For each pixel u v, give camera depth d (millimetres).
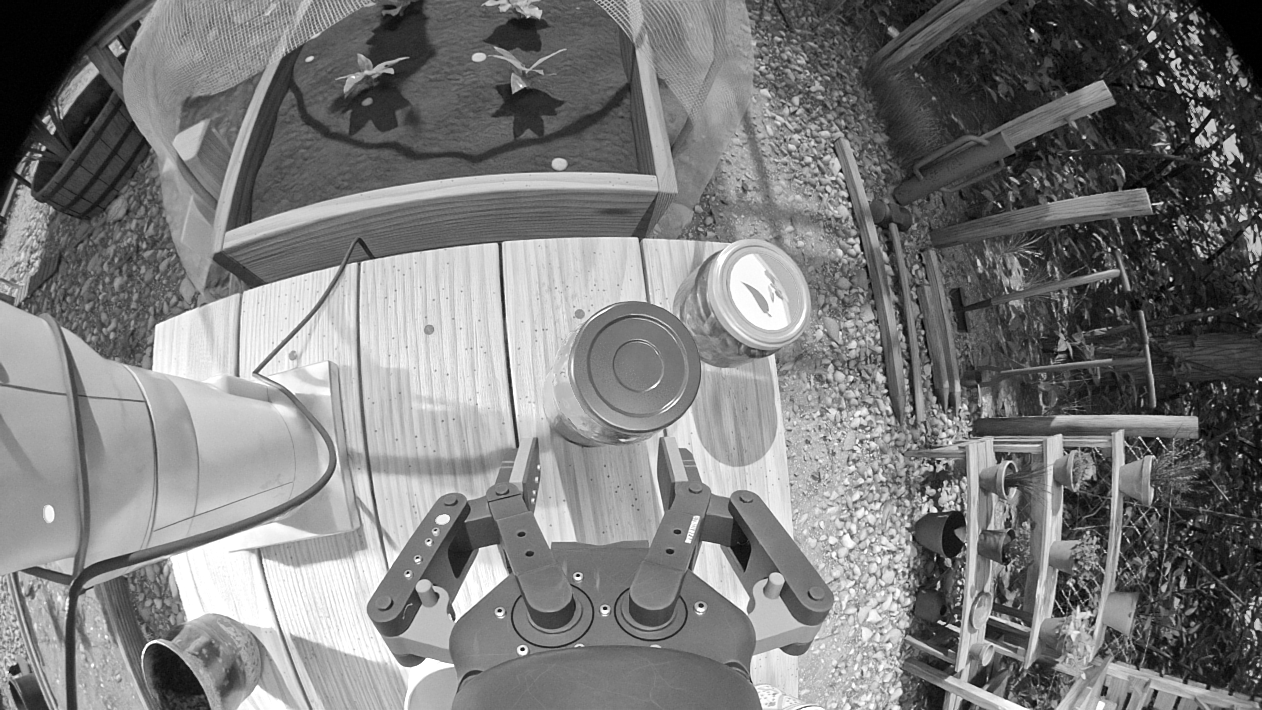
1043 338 1873
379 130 315
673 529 131
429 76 316
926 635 1566
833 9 1140
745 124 1211
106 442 58
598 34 380
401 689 287
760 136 1223
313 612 263
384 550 291
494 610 106
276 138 267
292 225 262
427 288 287
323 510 253
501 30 337
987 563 1246
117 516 62
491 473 310
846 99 1365
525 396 316
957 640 1689
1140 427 869
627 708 63
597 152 390
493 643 98
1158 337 1230
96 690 405
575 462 331
